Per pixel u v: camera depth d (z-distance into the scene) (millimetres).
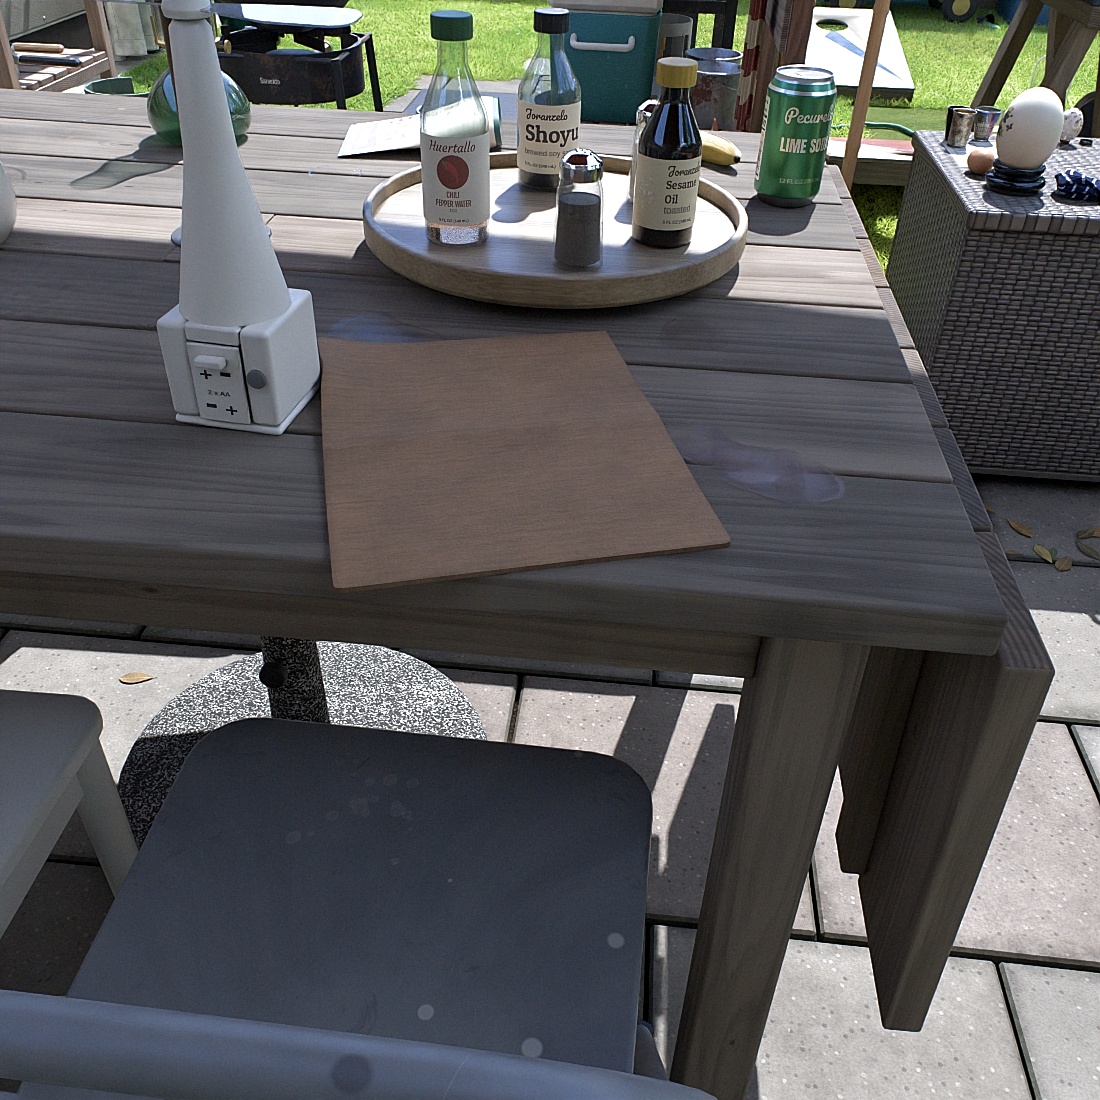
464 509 583
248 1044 287
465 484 604
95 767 856
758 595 534
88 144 1144
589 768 807
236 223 593
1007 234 1724
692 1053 872
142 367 719
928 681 678
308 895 708
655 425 663
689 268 803
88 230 930
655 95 2852
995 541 636
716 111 2555
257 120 1247
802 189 1022
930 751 666
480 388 701
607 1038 633
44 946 1168
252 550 552
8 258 871
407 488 599
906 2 6623
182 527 567
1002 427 1930
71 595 658
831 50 4746
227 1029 291
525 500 592
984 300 1793
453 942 683
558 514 582
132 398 682
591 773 803
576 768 807
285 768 799
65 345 742
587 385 710
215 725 1358
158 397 685
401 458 623
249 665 1466
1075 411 1898
